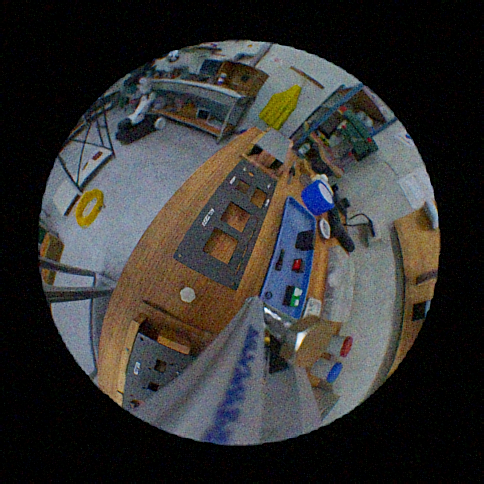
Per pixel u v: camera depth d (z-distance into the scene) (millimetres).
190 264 163
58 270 171
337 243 445
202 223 185
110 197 801
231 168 313
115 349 105
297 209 368
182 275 204
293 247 320
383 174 358
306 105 922
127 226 844
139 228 890
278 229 317
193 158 1284
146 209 950
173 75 578
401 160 203
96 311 525
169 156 1166
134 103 869
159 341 115
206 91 795
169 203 226
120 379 58
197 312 196
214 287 221
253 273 258
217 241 246
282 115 1169
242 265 193
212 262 176
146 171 1017
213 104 1296
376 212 395
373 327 220
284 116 1164
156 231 204
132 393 53
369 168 471
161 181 1065
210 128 1329
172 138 1246
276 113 1164
